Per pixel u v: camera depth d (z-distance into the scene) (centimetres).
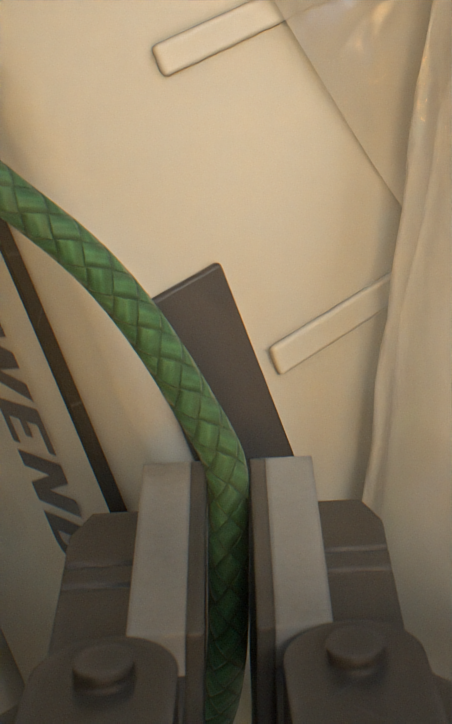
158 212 19.6
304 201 20.8
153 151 19.5
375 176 21.5
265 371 20.5
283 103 20.6
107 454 20.8
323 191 21.0
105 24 19.2
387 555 16.8
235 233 20.2
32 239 16.3
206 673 18.1
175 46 19.5
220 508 17.3
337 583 16.2
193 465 17.7
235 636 17.7
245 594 17.7
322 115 21.0
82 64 19.0
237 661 17.9
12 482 24.2
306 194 20.9
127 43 19.3
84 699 13.5
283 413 20.7
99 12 19.1
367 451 21.5
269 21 20.3
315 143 20.9
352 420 21.3
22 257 20.2
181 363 16.8
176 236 19.7
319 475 21.0
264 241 20.5
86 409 20.7
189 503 16.9
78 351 20.1
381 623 14.6
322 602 15.1
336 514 17.6
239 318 20.1
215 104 20.1
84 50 19.0
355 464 21.4
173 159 19.7
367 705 13.4
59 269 19.5
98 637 14.3
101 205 19.1
